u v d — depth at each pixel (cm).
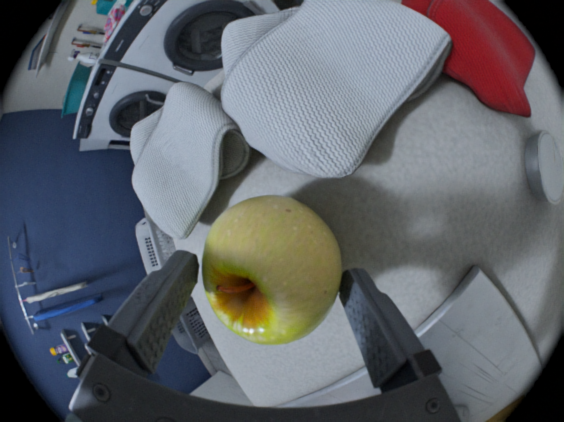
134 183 14.8
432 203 9.5
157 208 14.5
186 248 19.7
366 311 6.4
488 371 5.1
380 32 5.8
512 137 5.6
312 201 13.0
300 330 6.9
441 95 8.1
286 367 15.7
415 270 10.3
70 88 46.5
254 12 56.9
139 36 44.8
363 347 5.9
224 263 7.5
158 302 5.1
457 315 7.9
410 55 5.7
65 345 50.9
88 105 61.3
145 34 45.8
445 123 8.4
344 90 8.4
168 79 85.3
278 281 6.6
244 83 8.5
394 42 5.7
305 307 6.6
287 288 6.5
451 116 8.1
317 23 7.2
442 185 9.1
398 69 6.7
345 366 12.9
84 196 119.5
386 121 8.7
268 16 8.1
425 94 8.7
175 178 14.4
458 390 6.5
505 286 6.5
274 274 6.6
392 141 10.3
